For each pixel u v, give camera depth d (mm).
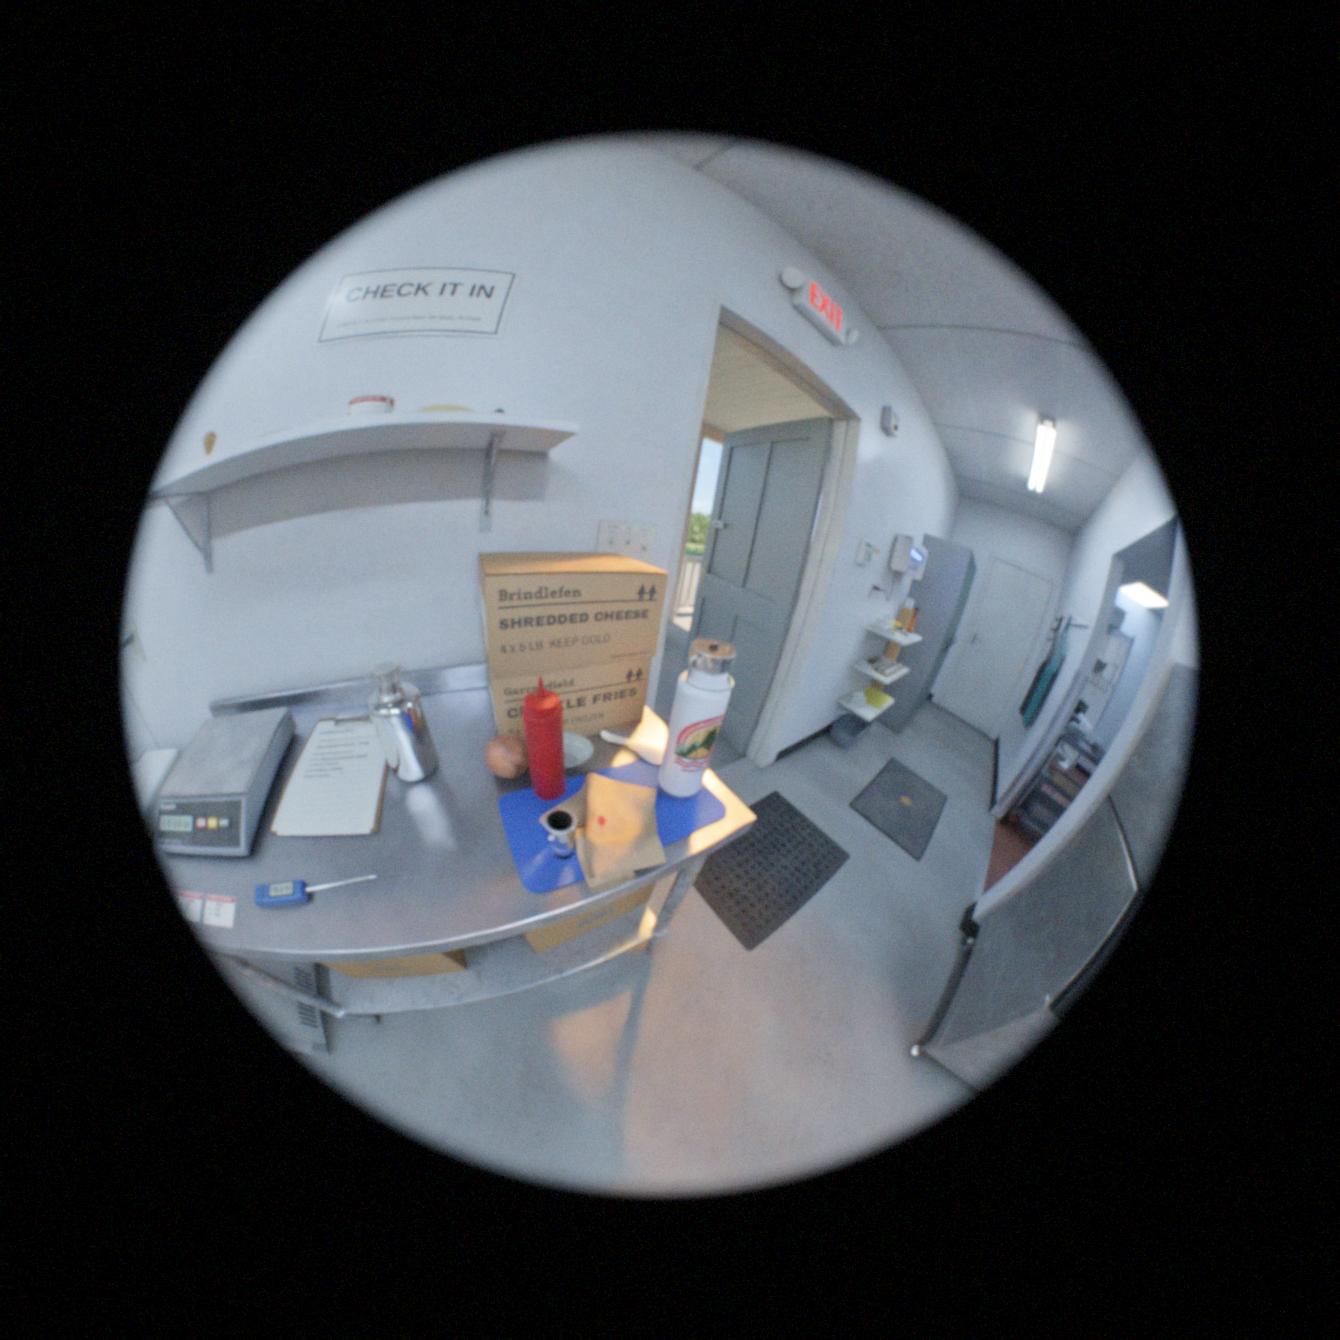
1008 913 518
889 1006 542
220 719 237
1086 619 863
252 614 308
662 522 792
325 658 461
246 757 225
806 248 427
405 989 379
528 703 378
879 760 2056
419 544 507
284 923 117
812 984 712
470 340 344
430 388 362
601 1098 323
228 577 238
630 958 820
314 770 333
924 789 1747
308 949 114
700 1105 314
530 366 440
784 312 591
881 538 1523
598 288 383
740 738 1973
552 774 424
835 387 849
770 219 317
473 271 235
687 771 453
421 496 466
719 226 325
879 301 577
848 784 1799
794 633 1591
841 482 1199
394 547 478
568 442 573
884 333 786
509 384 442
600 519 702
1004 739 2105
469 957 551
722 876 1179
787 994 688
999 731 2427
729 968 804
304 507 318
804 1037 515
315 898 174
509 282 292
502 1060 373
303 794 285
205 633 218
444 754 480
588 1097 320
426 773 416
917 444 1385
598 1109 283
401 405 348
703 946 887
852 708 2025
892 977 658
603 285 382
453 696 637
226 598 246
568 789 475
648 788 472
